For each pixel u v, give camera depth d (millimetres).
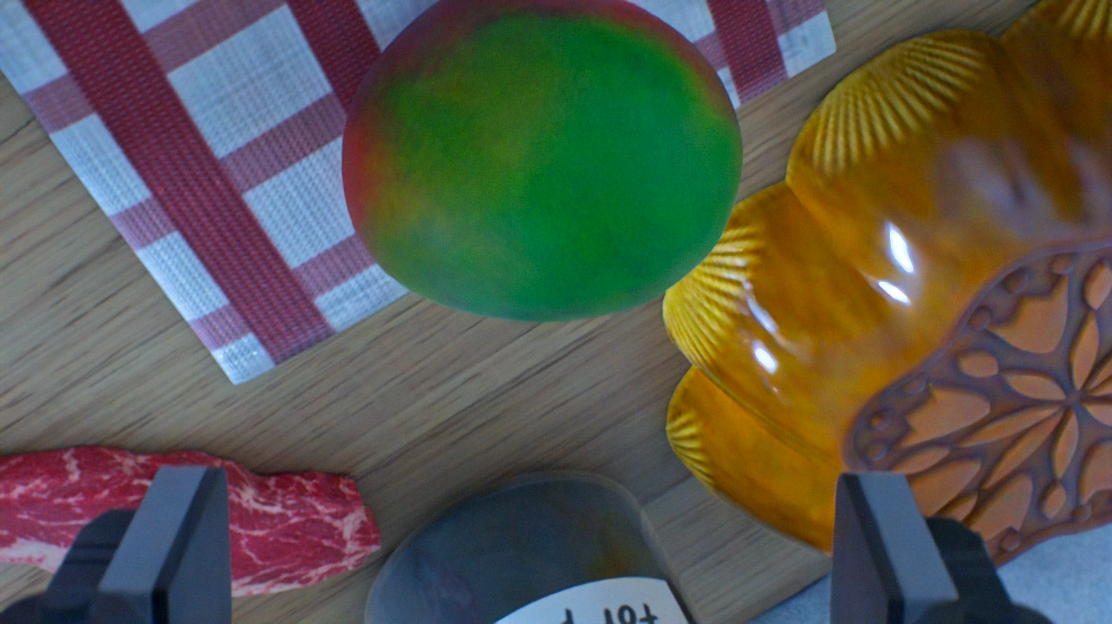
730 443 584
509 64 412
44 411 503
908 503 223
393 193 423
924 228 519
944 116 521
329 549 569
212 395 522
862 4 517
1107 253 532
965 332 531
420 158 418
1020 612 194
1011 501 598
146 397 513
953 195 516
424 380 551
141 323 495
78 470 509
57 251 468
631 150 403
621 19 420
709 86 418
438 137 415
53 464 509
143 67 438
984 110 522
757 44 506
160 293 490
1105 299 547
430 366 548
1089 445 598
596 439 600
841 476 231
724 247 548
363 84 441
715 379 564
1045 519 618
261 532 552
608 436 602
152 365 506
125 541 211
